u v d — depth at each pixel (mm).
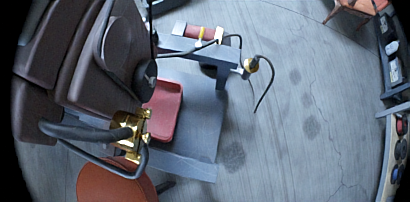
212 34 718
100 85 305
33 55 149
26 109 160
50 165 1009
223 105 1038
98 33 251
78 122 616
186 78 1063
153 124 1001
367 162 1095
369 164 1091
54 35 185
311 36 1298
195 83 1059
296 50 1262
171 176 1062
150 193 634
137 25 397
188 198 1037
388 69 1165
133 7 351
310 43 1283
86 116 996
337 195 1044
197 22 1278
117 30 281
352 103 1196
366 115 1180
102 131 270
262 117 1153
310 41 1287
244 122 1143
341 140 1133
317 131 1143
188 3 1315
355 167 1088
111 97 356
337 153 1112
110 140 279
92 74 272
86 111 311
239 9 1316
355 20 1393
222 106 1037
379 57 1322
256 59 646
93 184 557
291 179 1074
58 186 979
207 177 598
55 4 164
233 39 1257
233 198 1045
